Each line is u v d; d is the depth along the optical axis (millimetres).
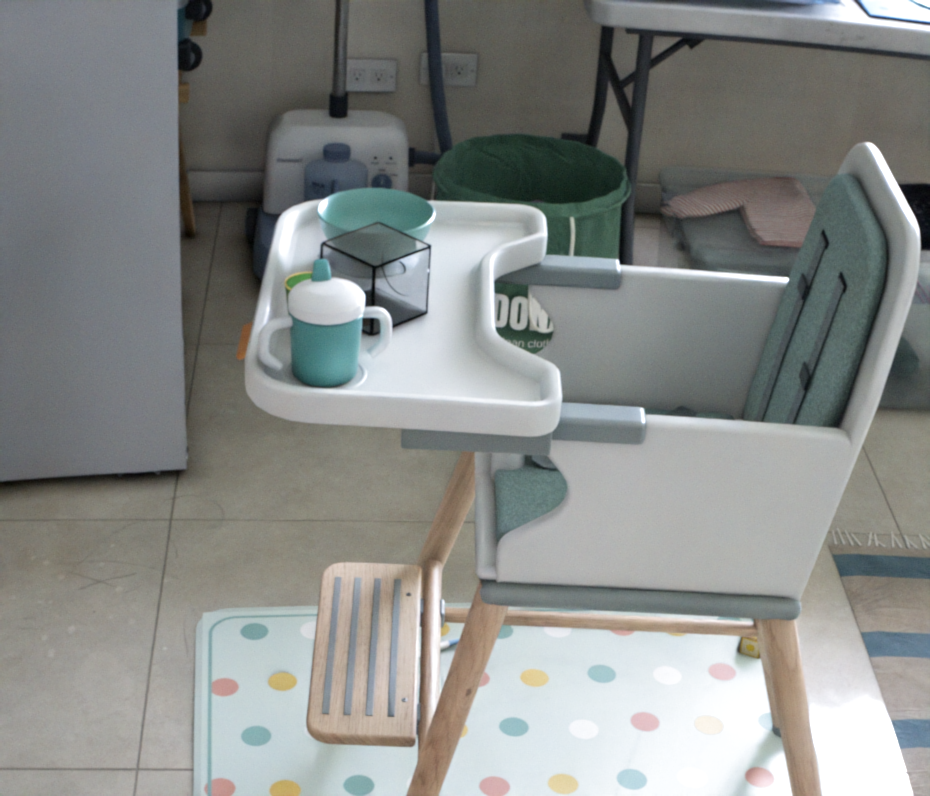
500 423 1584
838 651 2647
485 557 1776
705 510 1719
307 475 2892
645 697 2520
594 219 2804
